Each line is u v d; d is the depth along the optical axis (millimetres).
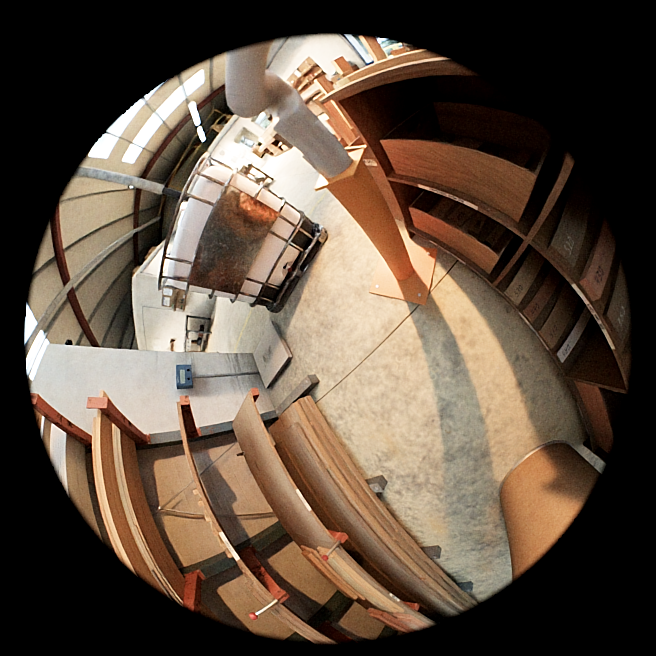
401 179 382
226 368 1548
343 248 1152
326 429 977
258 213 792
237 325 2464
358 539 493
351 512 567
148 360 894
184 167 3588
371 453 892
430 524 501
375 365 945
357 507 604
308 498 769
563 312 202
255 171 4341
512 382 441
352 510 580
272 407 1603
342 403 1073
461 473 513
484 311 565
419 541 482
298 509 509
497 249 416
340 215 1194
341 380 1095
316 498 735
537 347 358
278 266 1231
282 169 2447
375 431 898
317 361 1244
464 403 599
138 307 2434
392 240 517
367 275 1012
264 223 870
